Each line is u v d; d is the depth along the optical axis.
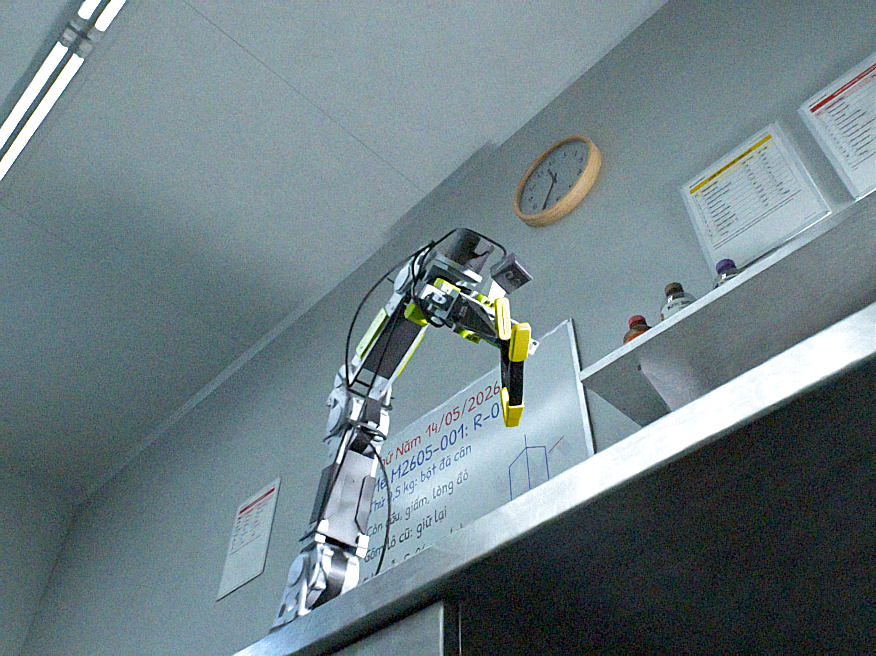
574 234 2.100
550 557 0.656
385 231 3.029
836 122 1.605
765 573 0.676
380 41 2.512
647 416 1.455
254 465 2.833
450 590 0.693
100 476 4.120
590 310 1.876
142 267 3.147
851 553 0.655
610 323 1.796
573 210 2.167
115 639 2.924
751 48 1.961
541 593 0.698
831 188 1.529
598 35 2.505
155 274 3.173
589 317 1.864
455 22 2.472
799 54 1.813
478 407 1.982
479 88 2.625
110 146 2.768
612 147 2.192
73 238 3.045
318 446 2.543
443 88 2.624
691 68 2.112
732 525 0.624
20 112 2.599
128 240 3.054
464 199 2.723
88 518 3.987
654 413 1.449
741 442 0.550
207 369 3.562
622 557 0.656
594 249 1.996
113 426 3.836
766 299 1.255
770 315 1.280
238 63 2.560
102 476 4.115
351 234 3.040
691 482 0.583
